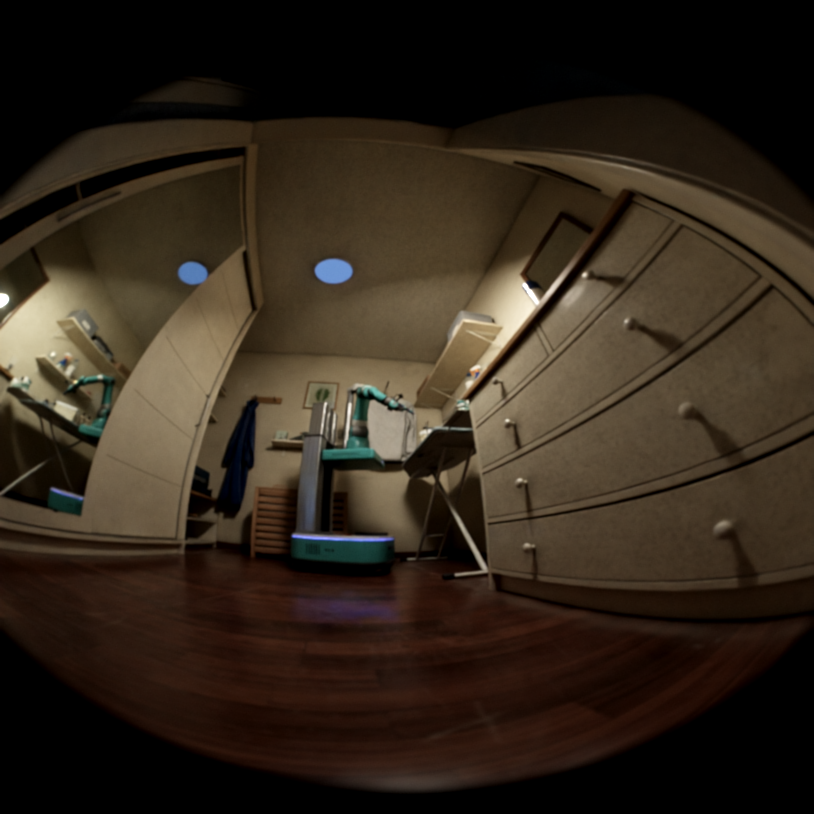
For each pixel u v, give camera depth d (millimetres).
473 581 943
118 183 332
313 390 2848
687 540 260
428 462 1939
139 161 272
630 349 426
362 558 1174
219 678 138
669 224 261
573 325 579
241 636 297
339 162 1070
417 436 2784
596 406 513
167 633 220
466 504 2128
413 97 803
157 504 1038
